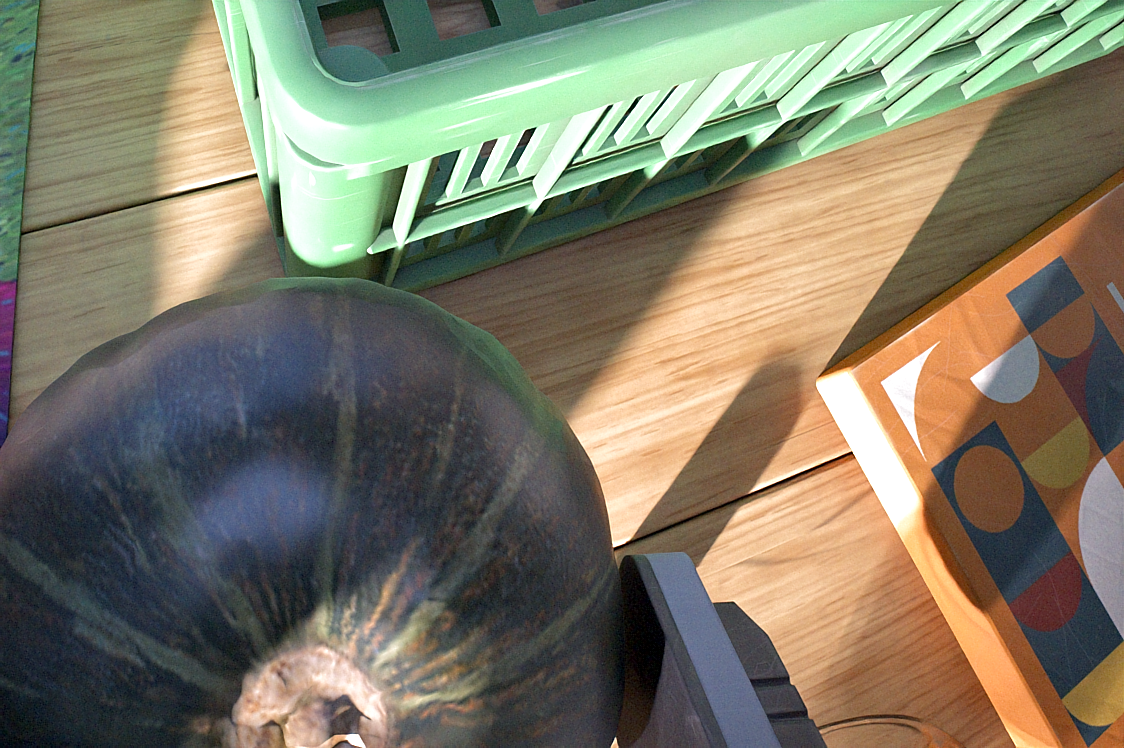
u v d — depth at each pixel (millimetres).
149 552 77
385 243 253
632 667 100
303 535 79
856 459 334
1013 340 336
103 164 334
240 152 344
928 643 313
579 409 327
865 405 319
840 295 358
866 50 282
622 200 314
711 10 193
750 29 197
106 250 322
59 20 352
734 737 80
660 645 92
